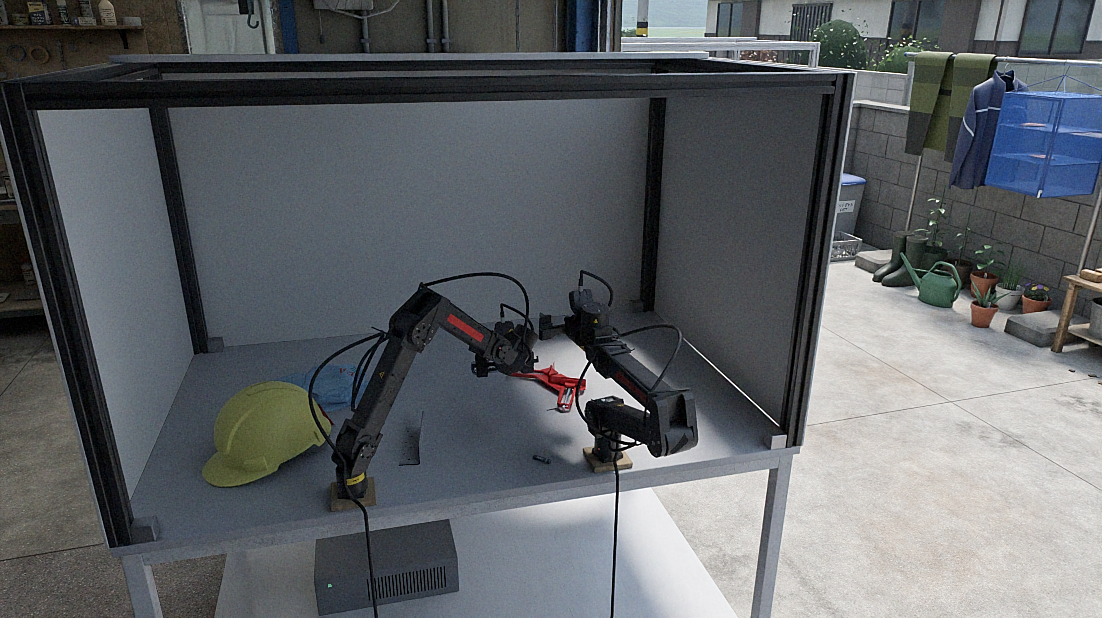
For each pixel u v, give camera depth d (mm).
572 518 2578
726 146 1992
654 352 2271
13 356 4355
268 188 2166
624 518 2580
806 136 1639
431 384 2063
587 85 1347
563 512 2610
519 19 2539
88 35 4607
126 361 1614
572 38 2521
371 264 2323
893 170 6264
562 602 2204
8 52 4499
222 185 2132
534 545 2444
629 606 2190
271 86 1207
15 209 4275
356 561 2177
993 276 5353
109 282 1552
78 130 1454
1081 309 4808
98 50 4649
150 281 1852
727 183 2004
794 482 3191
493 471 1664
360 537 2279
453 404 1955
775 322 1832
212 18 4844
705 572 2327
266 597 2218
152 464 1684
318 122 2139
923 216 6002
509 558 2384
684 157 2249
